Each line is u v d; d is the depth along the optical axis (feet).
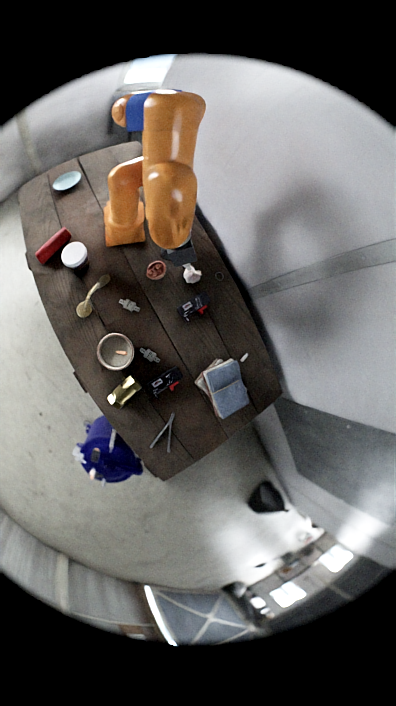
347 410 1.657
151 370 1.832
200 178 1.622
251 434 4.925
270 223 1.392
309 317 1.654
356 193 0.575
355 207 0.659
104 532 3.435
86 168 1.351
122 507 3.700
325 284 1.293
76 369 1.576
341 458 1.981
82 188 1.400
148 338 1.811
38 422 3.040
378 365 1.107
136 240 1.693
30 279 2.876
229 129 0.825
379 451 1.239
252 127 0.682
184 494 4.308
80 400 3.432
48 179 1.179
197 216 2.181
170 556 4.215
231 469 4.775
